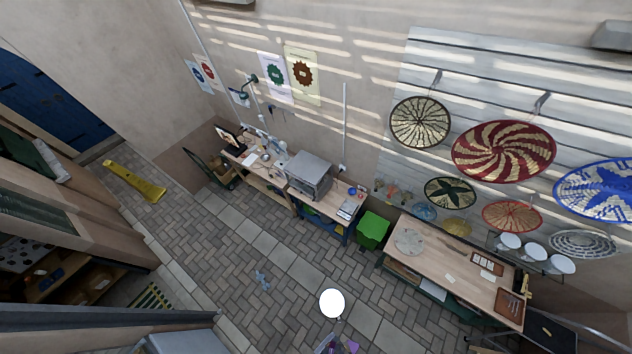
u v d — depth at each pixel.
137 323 1.489
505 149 1.036
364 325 2.226
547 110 0.853
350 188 2.242
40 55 1.672
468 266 1.719
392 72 1.132
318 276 2.558
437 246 1.836
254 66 1.792
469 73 0.917
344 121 1.612
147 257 2.653
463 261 1.744
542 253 1.313
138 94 2.302
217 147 3.470
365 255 2.654
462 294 1.607
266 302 2.440
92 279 2.400
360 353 2.092
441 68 0.975
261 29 1.447
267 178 2.409
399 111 1.203
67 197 2.532
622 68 0.667
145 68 2.255
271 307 2.409
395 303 2.317
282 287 2.521
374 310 2.301
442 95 1.050
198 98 2.864
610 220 0.939
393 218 2.309
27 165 2.525
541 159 0.947
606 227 1.048
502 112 0.951
